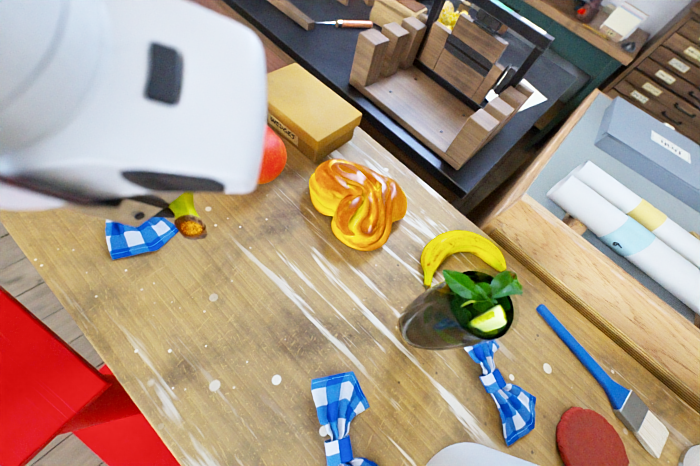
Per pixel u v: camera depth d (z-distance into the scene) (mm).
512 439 311
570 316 415
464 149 474
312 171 430
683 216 616
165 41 88
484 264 423
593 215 449
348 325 332
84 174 83
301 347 309
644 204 467
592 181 485
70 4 69
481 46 513
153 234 321
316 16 653
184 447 248
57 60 67
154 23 88
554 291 469
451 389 325
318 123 406
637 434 345
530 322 394
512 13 458
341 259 371
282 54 617
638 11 1509
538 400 343
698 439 369
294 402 283
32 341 310
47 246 297
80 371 307
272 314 318
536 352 374
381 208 373
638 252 436
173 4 91
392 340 336
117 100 81
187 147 89
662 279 435
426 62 598
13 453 267
